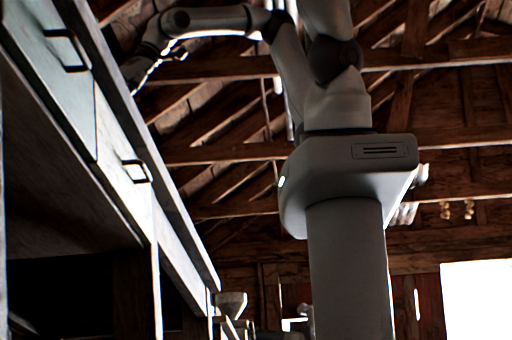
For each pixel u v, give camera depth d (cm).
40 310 309.4
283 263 857.2
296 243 856.5
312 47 186.2
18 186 161.2
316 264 199.0
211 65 493.4
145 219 199.4
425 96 895.9
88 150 150.5
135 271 206.4
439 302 869.3
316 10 181.6
